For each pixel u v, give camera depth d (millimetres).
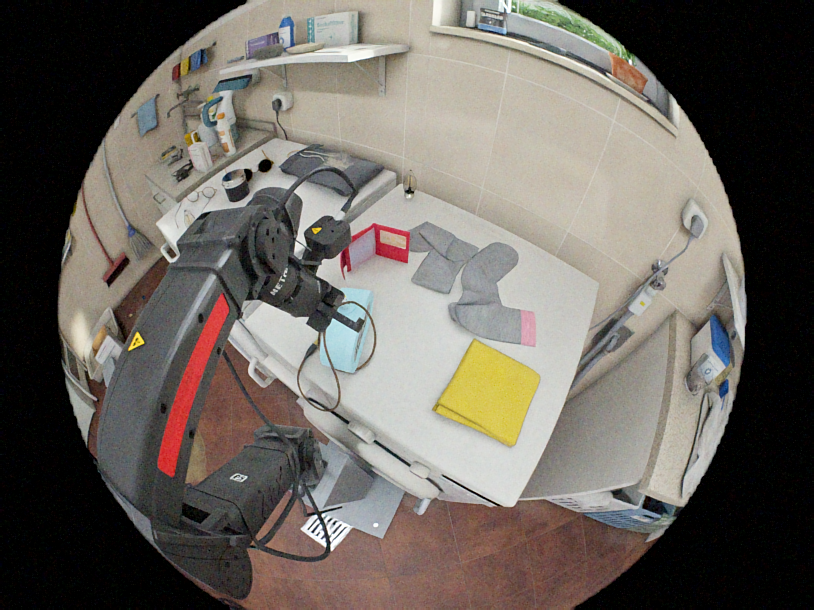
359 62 650
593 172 548
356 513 1051
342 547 966
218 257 178
